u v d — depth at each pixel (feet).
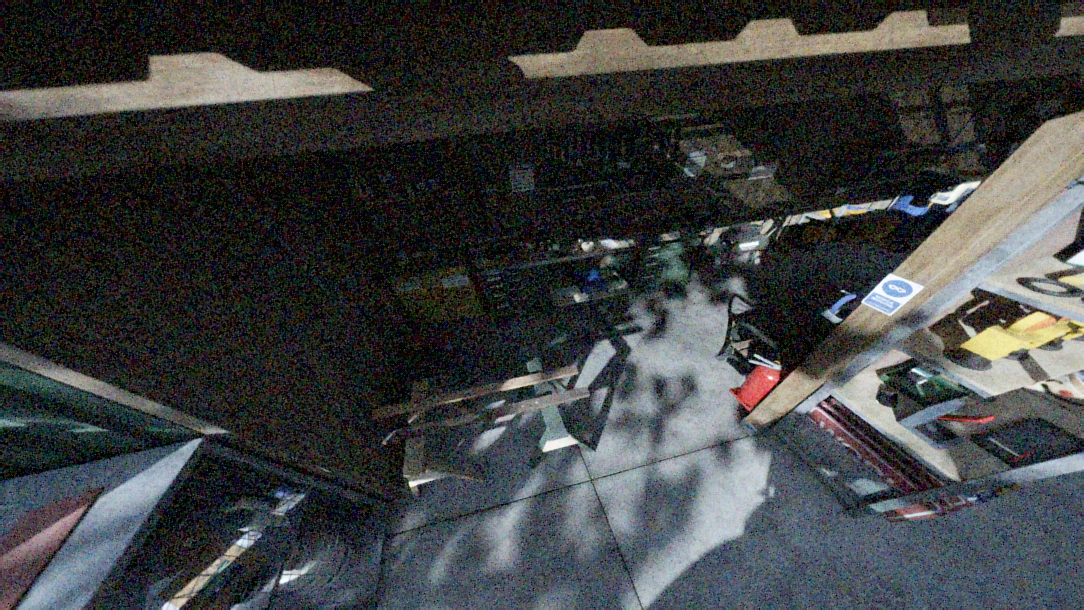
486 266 8.755
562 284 11.425
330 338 5.461
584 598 4.689
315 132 1.097
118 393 2.490
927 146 10.170
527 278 9.247
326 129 1.098
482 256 9.338
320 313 5.395
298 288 5.016
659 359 8.642
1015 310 4.309
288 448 3.864
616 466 6.288
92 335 2.394
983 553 4.783
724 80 1.291
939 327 4.143
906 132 11.140
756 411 6.213
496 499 5.937
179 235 3.328
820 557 4.884
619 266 11.701
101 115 0.943
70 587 2.141
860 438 5.081
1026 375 3.431
